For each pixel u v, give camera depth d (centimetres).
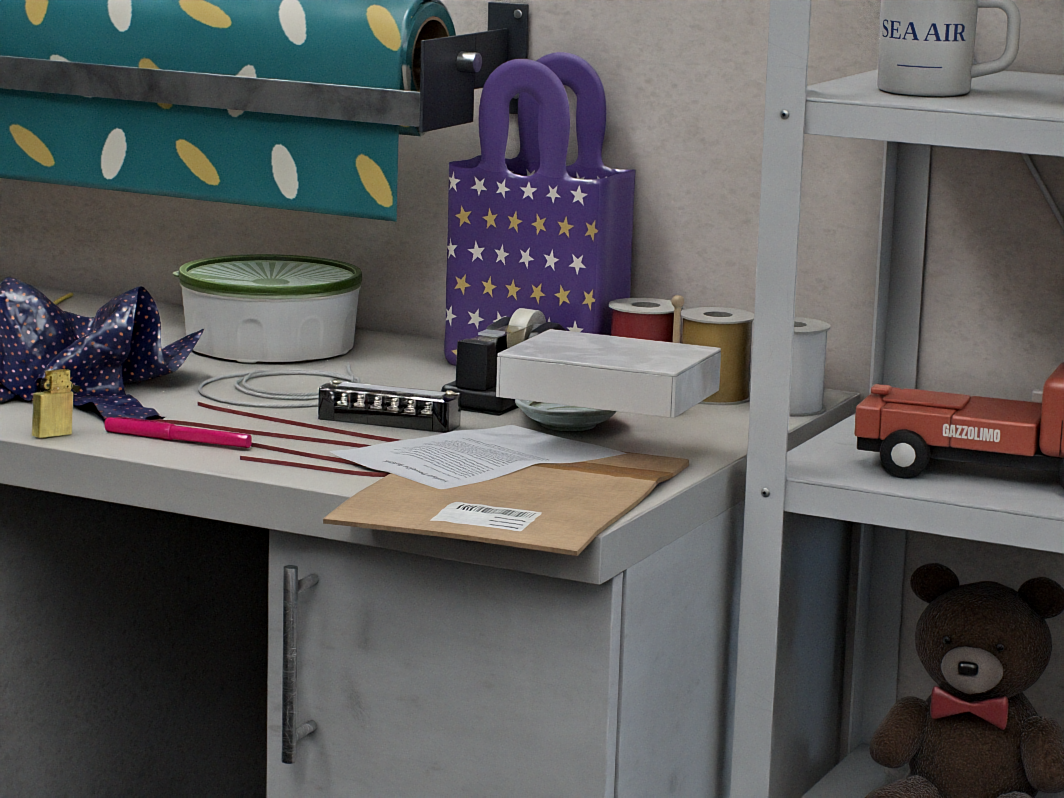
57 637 251.5
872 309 255.6
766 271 221.9
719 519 227.4
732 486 229.2
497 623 214.2
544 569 207.7
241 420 238.8
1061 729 236.1
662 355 227.0
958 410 225.7
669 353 227.9
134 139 269.1
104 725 260.5
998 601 233.7
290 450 227.4
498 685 215.3
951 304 252.0
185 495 221.5
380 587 218.5
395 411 237.7
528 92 254.6
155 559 265.0
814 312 258.3
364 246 279.1
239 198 264.9
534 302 258.7
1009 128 210.9
